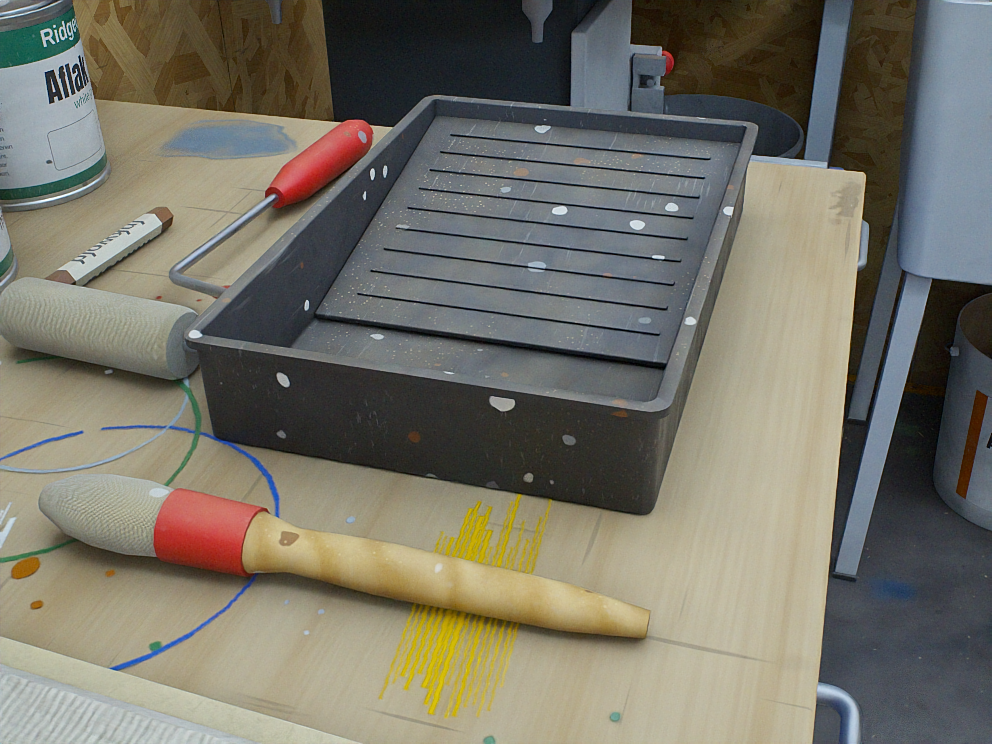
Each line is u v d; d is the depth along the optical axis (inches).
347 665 15.67
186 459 19.61
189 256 24.39
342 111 43.85
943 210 52.91
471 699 15.13
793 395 20.90
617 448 17.54
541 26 34.78
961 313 69.40
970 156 51.09
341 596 16.79
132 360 21.20
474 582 16.00
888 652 62.34
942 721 58.37
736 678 15.33
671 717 14.81
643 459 17.51
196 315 21.60
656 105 47.47
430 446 18.65
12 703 14.07
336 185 23.91
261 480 19.13
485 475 18.64
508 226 24.82
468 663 15.62
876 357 76.76
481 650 15.81
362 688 15.32
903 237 55.06
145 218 26.49
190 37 44.50
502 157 26.73
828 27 52.46
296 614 16.50
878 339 76.01
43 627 16.39
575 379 21.28
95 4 38.69
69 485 17.31
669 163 26.10
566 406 17.21
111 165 30.65
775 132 68.28
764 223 26.88
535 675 15.45
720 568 17.12
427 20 40.87
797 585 16.79
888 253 72.61
